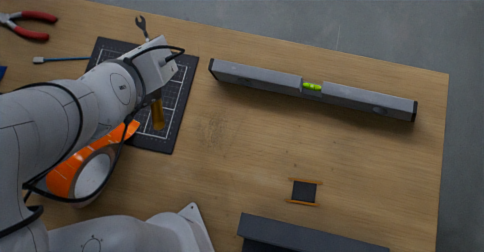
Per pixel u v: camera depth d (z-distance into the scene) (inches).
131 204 35.49
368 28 76.43
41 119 19.21
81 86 22.63
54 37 40.31
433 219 34.28
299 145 36.43
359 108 36.75
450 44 74.95
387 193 34.99
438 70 73.56
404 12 77.15
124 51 39.51
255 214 34.87
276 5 78.46
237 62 38.94
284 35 76.57
